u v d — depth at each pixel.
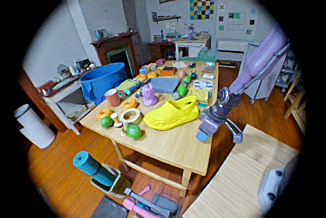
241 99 1.719
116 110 0.653
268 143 0.423
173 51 3.260
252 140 0.454
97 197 0.874
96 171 0.607
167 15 2.853
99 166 0.637
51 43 1.236
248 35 2.291
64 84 1.267
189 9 2.531
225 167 0.390
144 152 0.426
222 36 2.606
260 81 1.331
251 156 0.399
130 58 2.442
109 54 1.910
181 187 0.704
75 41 1.546
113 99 0.645
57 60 1.379
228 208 0.283
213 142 1.197
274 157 0.368
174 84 0.806
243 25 2.208
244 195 0.300
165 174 1.004
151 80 0.907
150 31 3.376
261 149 0.410
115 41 1.920
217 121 0.316
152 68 1.089
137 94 0.734
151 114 0.493
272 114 1.350
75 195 0.884
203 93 0.614
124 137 0.482
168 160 0.378
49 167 1.139
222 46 2.605
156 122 0.467
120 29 1.987
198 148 0.395
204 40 1.820
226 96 0.269
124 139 0.473
